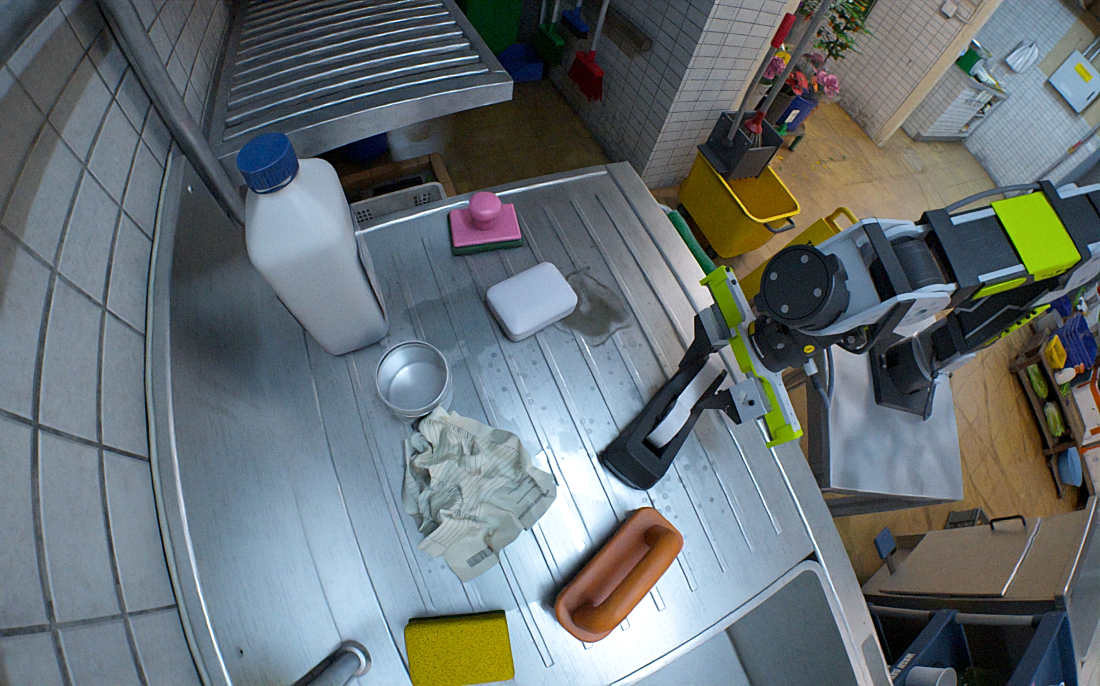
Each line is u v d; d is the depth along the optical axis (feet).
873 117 7.824
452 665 1.036
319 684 0.799
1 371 0.339
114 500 0.531
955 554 2.815
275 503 1.118
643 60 4.496
